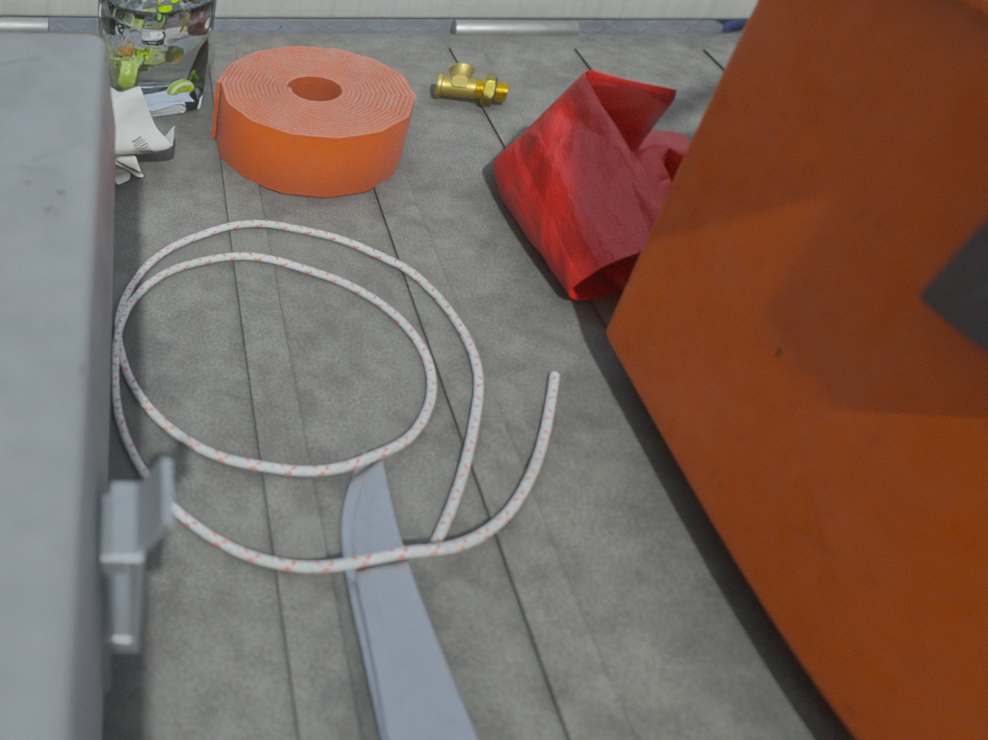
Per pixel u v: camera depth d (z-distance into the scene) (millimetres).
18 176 355
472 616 418
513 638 410
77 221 333
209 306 574
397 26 1273
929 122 328
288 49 730
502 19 854
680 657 405
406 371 531
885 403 341
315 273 592
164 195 665
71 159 364
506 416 506
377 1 848
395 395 517
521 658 403
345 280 585
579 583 430
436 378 527
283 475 473
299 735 377
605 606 422
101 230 356
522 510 457
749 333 405
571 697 388
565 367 533
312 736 376
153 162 699
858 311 351
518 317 565
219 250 616
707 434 431
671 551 443
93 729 236
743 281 409
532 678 397
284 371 528
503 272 597
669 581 431
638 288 489
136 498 282
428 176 680
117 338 540
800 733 384
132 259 610
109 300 369
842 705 365
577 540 447
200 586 429
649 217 541
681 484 472
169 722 383
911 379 332
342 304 575
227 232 631
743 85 413
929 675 334
